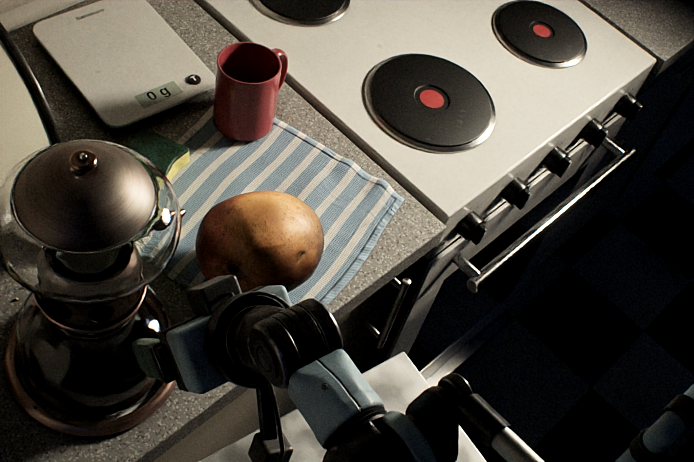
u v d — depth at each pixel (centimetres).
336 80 128.2
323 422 55.8
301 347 57.7
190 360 65.8
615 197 234.7
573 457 204.6
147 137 111.4
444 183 120.8
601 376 219.6
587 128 140.1
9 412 89.8
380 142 122.8
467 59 137.0
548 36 143.8
